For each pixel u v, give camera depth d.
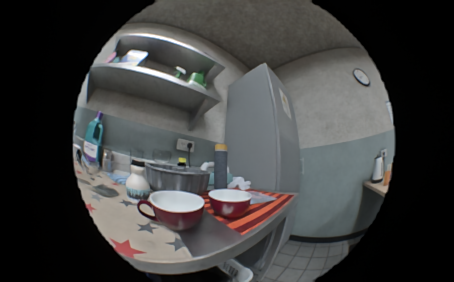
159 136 0.542
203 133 0.776
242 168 0.679
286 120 0.693
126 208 0.085
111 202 0.061
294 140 0.783
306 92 0.985
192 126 0.678
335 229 0.331
